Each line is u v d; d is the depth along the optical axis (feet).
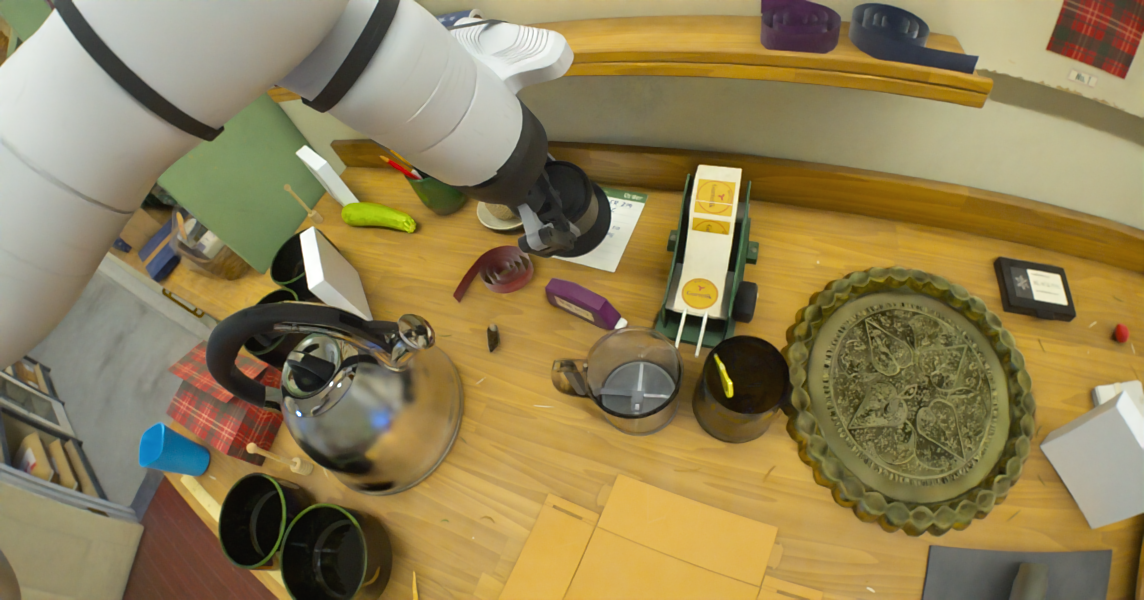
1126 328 0.821
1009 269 1.213
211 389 1.731
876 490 1.074
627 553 1.224
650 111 1.798
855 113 1.366
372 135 0.668
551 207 1.135
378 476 1.472
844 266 1.548
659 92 1.698
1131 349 0.816
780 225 1.753
